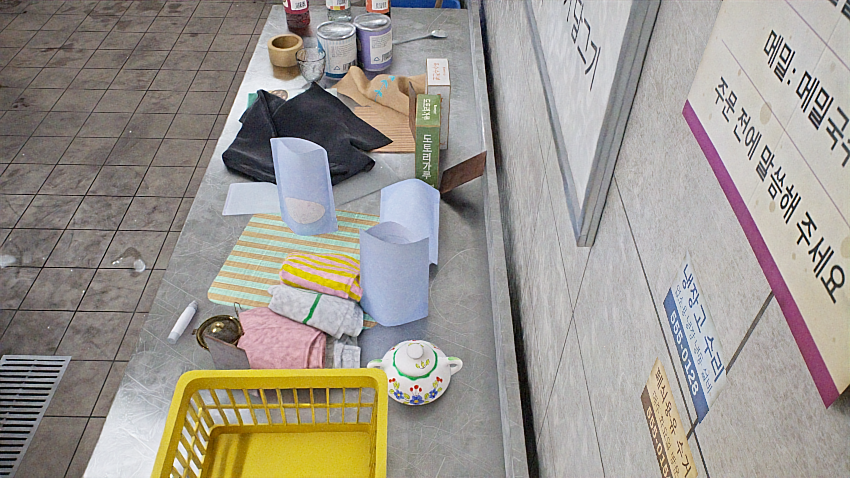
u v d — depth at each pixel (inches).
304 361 39.43
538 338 36.26
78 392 78.73
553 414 31.80
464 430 39.14
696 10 15.76
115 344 83.87
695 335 15.43
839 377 9.75
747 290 13.04
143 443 38.24
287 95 62.05
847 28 9.95
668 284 17.24
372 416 37.80
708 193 14.91
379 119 62.30
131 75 131.14
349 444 38.17
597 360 24.04
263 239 50.52
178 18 149.25
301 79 67.60
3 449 73.32
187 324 43.88
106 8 152.35
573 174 26.85
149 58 136.09
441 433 38.98
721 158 13.93
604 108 22.37
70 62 134.45
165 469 32.22
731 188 13.45
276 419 39.49
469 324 44.91
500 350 40.62
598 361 23.91
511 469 34.82
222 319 42.33
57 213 101.51
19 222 99.92
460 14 78.85
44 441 74.10
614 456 21.73
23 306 88.13
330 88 66.43
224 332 41.57
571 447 27.91
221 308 45.61
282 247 49.92
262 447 37.96
